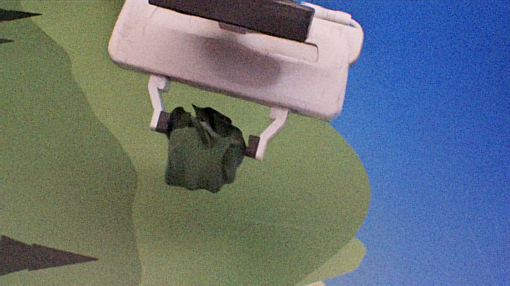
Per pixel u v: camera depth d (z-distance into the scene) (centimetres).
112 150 93.8
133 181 91.4
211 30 70.6
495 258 85.0
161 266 85.5
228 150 69.8
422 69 99.6
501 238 86.3
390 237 86.8
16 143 94.6
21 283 84.5
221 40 70.2
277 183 90.9
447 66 99.8
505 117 95.3
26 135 95.2
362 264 85.1
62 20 105.4
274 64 69.7
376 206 89.0
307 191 90.2
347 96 97.4
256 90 69.6
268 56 69.8
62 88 99.0
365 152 92.9
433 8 105.4
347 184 90.6
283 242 86.8
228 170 68.9
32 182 91.5
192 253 86.3
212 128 72.6
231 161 69.7
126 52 70.7
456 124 94.9
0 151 94.0
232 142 70.1
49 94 98.6
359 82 98.6
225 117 73.5
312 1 106.3
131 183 91.2
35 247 86.9
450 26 103.6
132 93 98.3
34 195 90.6
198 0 64.2
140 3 70.7
